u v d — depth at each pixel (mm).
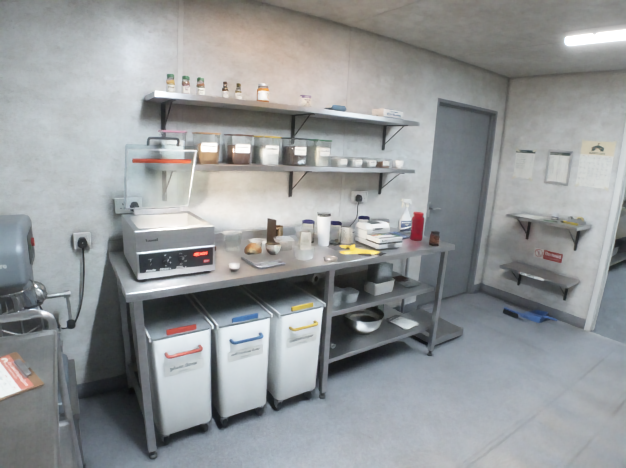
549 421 2164
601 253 3287
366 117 2556
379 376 2614
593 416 2198
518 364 2818
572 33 2260
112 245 2068
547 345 3127
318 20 2502
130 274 1746
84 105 1863
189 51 2095
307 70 2541
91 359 2146
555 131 3538
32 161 1784
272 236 2387
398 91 3036
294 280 2859
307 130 2644
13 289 1435
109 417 2022
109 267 2106
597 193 3276
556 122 3520
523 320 3626
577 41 2251
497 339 3219
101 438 1861
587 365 2805
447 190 3747
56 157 1843
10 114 1685
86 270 2039
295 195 2704
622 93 3010
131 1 1869
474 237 4198
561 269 3608
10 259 1356
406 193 3338
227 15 2165
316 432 2045
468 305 3957
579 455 1878
